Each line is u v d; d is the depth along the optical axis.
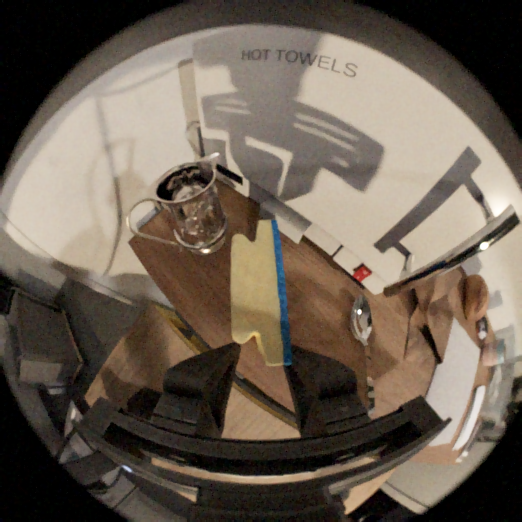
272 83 0.085
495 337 0.231
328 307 0.228
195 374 0.061
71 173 0.091
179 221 0.162
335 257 0.233
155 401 0.285
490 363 0.146
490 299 0.239
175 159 0.235
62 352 0.511
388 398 0.179
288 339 0.085
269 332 0.085
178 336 0.368
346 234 0.171
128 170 0.175
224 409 0.079
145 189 0.227
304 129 0.110
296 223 0.211
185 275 0.224
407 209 0.102
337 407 0.051
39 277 0.534
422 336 0.219
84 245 0.172
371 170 0.102
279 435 0.296
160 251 0.234
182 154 0.238
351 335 0.215
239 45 0.053
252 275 0.096
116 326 0.924
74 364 0.588
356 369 0.197
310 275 0.243
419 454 0.115
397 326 0.225
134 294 0.359
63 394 0.489
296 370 0.086
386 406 0.174
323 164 0.128
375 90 0.051
